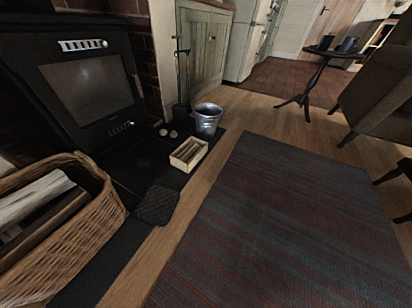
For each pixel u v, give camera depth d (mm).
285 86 2172
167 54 924
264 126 1279
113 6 791
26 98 480
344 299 482
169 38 887
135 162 868
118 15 810
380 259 575
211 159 934
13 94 543
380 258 577
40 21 420
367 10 2979
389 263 567
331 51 1110
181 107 1020
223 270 518
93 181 632
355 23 3144
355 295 491
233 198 732
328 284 508
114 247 548
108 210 492
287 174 874
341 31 3315
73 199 418
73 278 478
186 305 449
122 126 809
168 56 938
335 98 1925
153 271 508
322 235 628
